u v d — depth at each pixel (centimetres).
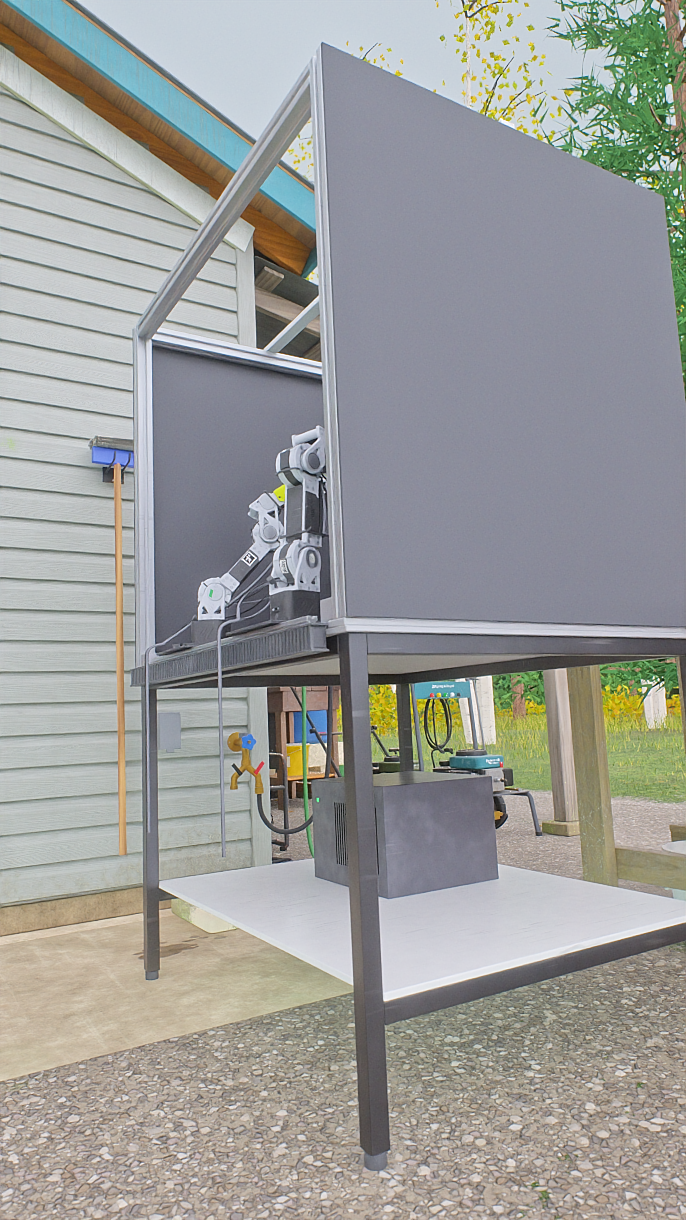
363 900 114.4
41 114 286.0
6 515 260.9
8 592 258.0
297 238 339.4
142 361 218.0
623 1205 100.0
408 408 129.2
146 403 217.4
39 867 252.6
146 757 180.1
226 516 228.9
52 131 287.2
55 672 263.3
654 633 153.5
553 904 161.4
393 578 123.0
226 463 231.2
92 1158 116.4
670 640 157.2
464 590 129.9
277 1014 170.1
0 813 248.0
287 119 141.9
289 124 143.1
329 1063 144.9
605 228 162.1
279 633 130.3
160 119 303.9
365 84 134.1
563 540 143.3
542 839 383.0
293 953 138.0
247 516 232.3
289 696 562.6
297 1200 104.0
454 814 184.0
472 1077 136.8
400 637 124.1
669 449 162.8
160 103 285.0
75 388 279.0
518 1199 102.2
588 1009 165.3
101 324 286.7
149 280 298.8
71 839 257.6
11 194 276.4
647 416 160.7
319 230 129.2
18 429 267.8
